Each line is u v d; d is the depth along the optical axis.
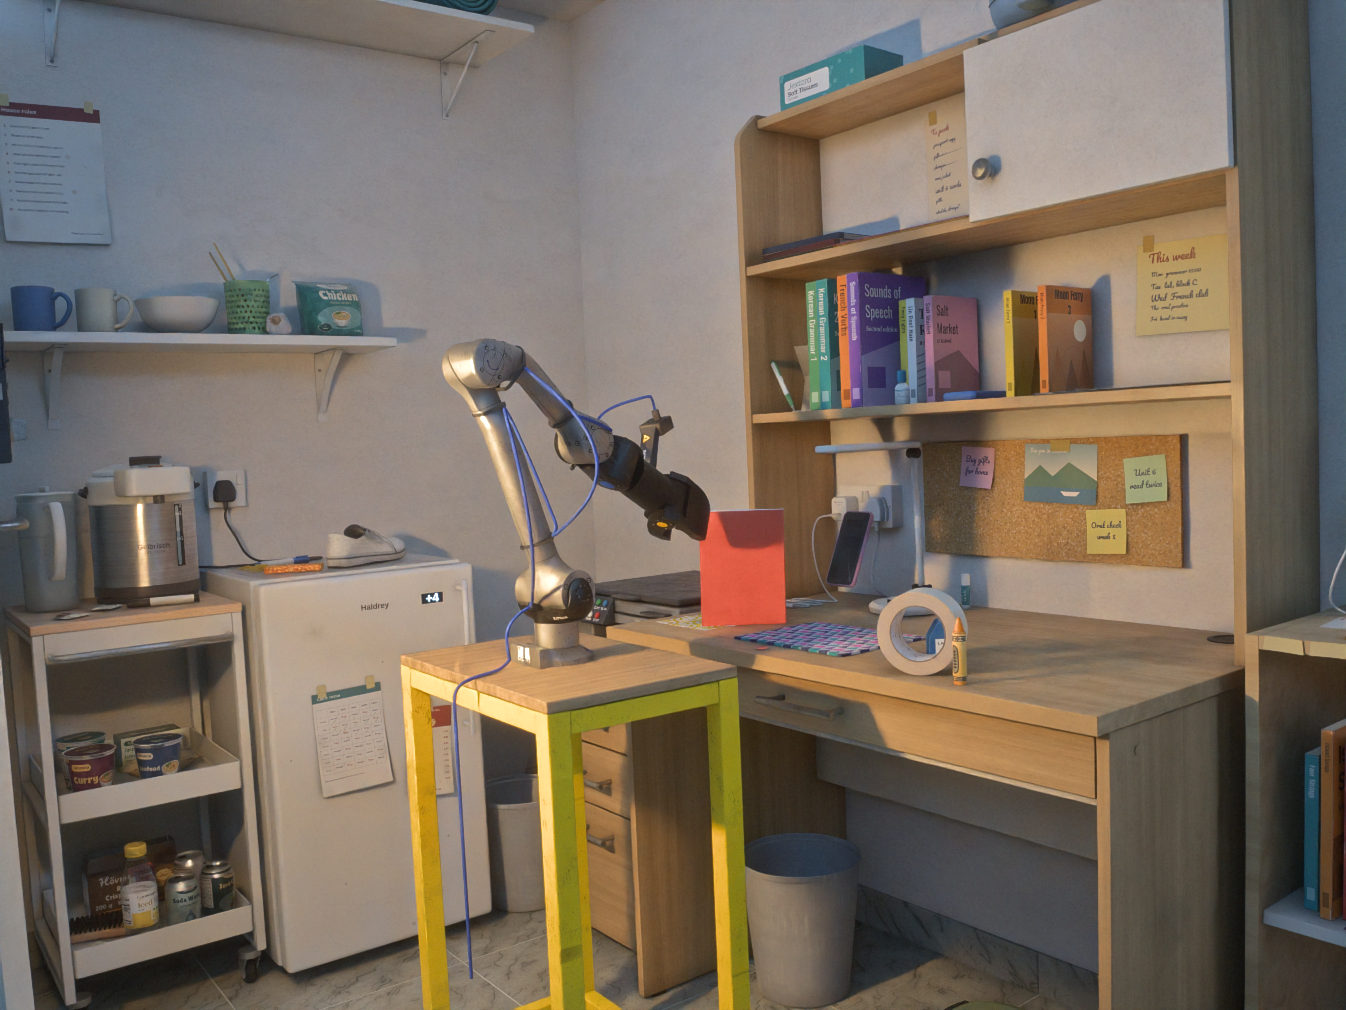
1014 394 1.902
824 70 2.171
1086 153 1.647
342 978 2.324
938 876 2.315
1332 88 1.606
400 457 2.900
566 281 3.189
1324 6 1.605
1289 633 1.441
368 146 2.828
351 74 2.797
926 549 2.257
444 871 2.460
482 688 1.537
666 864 2.202
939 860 2.310
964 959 2.265
